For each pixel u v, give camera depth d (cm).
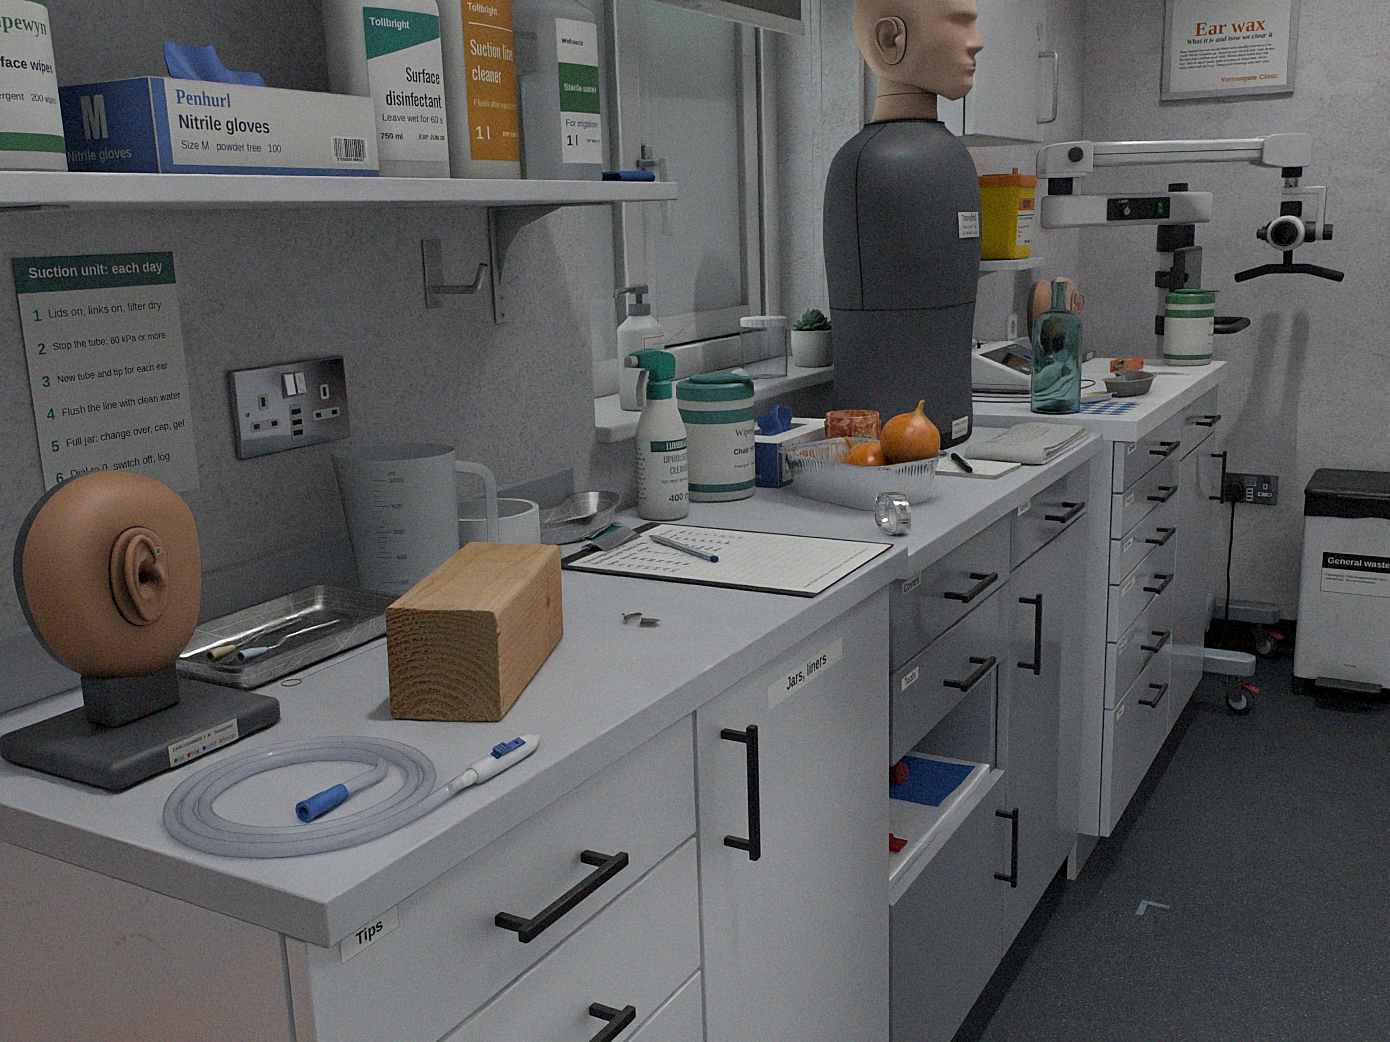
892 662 158.1
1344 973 222.6
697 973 119.0
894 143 206.5
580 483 176.2
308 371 132.1
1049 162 323.9
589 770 96.7
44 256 107.6
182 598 98.0
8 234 104.8
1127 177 376.4
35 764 93.1
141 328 115.8
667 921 113.3
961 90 211.2
